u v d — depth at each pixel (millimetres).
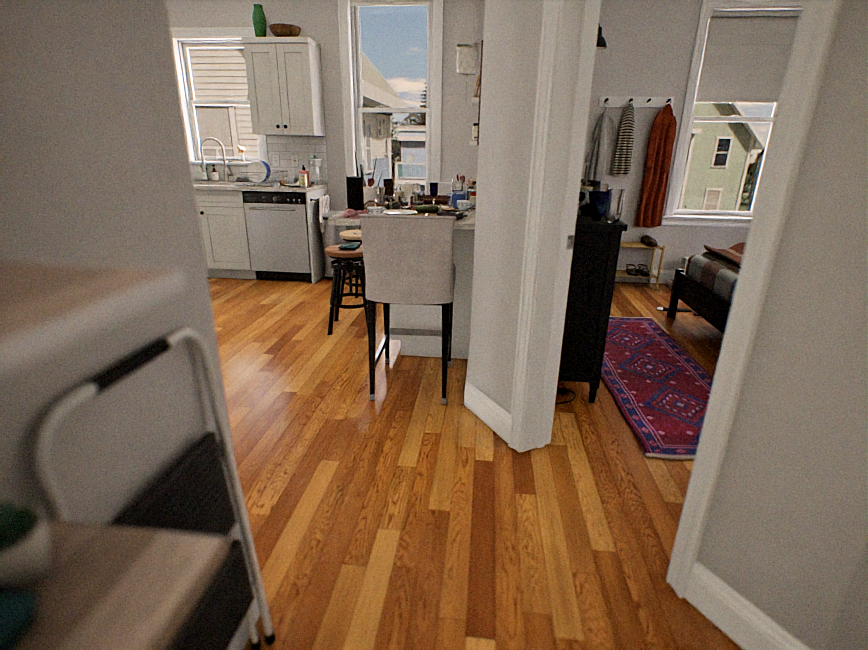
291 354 3181
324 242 4847
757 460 1246
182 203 983
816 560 1155
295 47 4337
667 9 4215
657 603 1476
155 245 909
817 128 1027
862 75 950
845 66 971
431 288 2357
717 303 3204
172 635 523
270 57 4388
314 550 1648
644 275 4737
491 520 1793
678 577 1500
